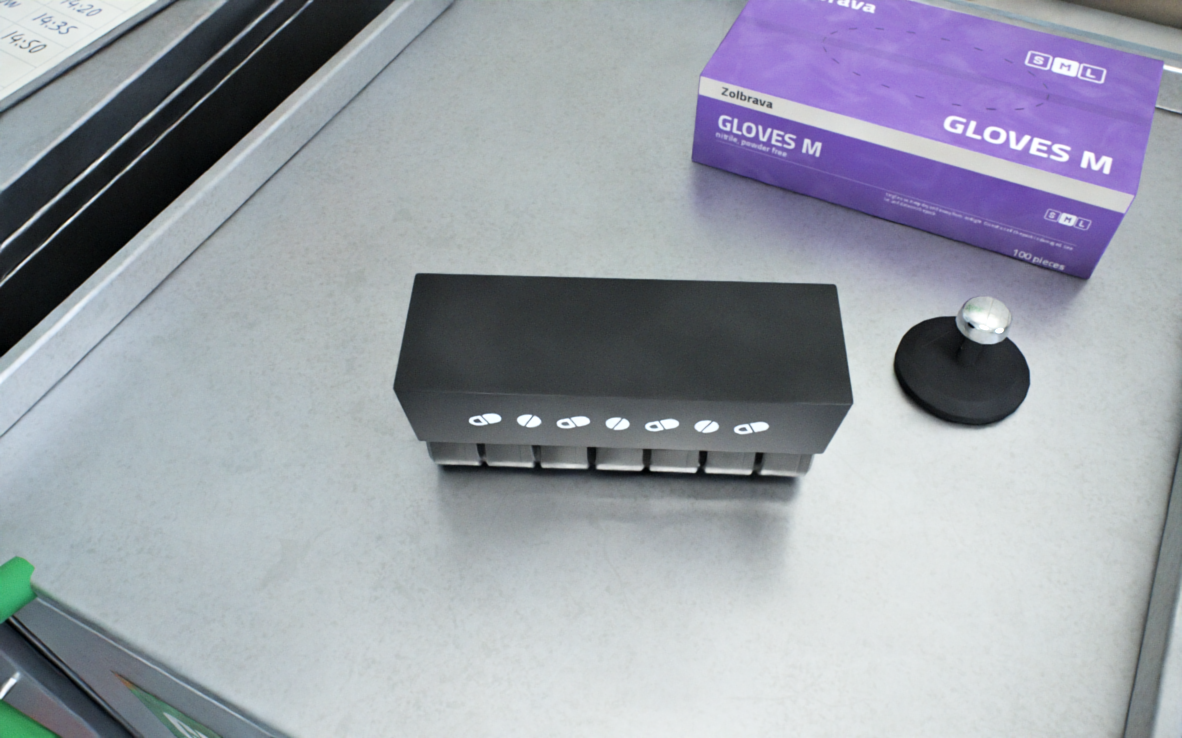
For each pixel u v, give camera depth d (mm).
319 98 645
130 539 478
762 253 587
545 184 625
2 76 692
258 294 572
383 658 441
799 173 606
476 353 439
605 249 591
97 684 634
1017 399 513
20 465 504
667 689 431
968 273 576
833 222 602
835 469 497
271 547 475
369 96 681
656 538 475
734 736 419
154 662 448
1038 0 733
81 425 519
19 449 510
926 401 514
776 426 437
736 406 425
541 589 460
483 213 610
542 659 440
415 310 454
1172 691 398
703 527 479
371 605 456
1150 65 586
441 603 457
